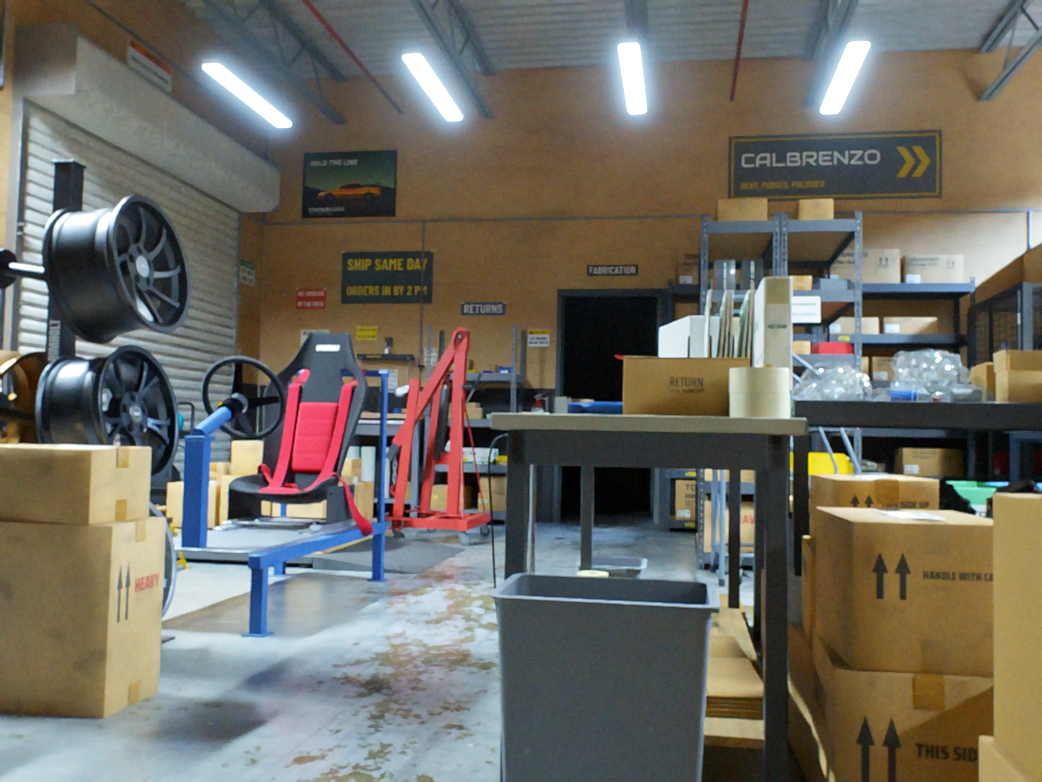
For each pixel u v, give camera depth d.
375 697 2.692
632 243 8.499
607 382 13.621
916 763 1.596
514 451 1.853
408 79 8.948
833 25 6.678
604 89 8.622
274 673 2.937
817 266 6.724
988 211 7.984
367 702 2.640
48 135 5.933
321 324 8.956
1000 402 2.403
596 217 8.546
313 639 3.438
